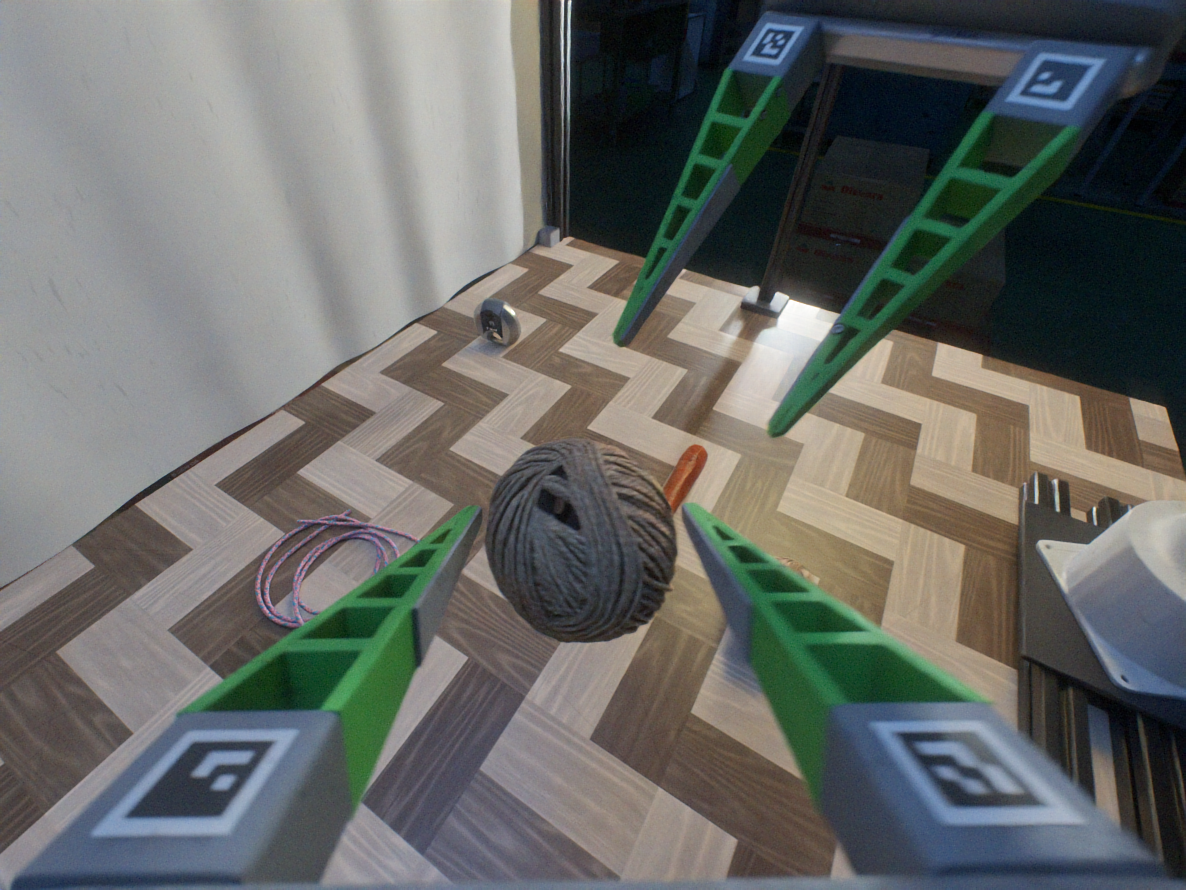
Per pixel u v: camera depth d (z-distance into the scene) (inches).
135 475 20.82
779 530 20.56
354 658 3.50
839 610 3.92
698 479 22.35
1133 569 14.99
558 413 25.12
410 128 25.17
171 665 16.39
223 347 21.69
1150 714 14.72
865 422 25.16
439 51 25.41
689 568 19.26
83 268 17.07
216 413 22.69
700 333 30.29
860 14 6.77
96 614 17.51
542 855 13.27
